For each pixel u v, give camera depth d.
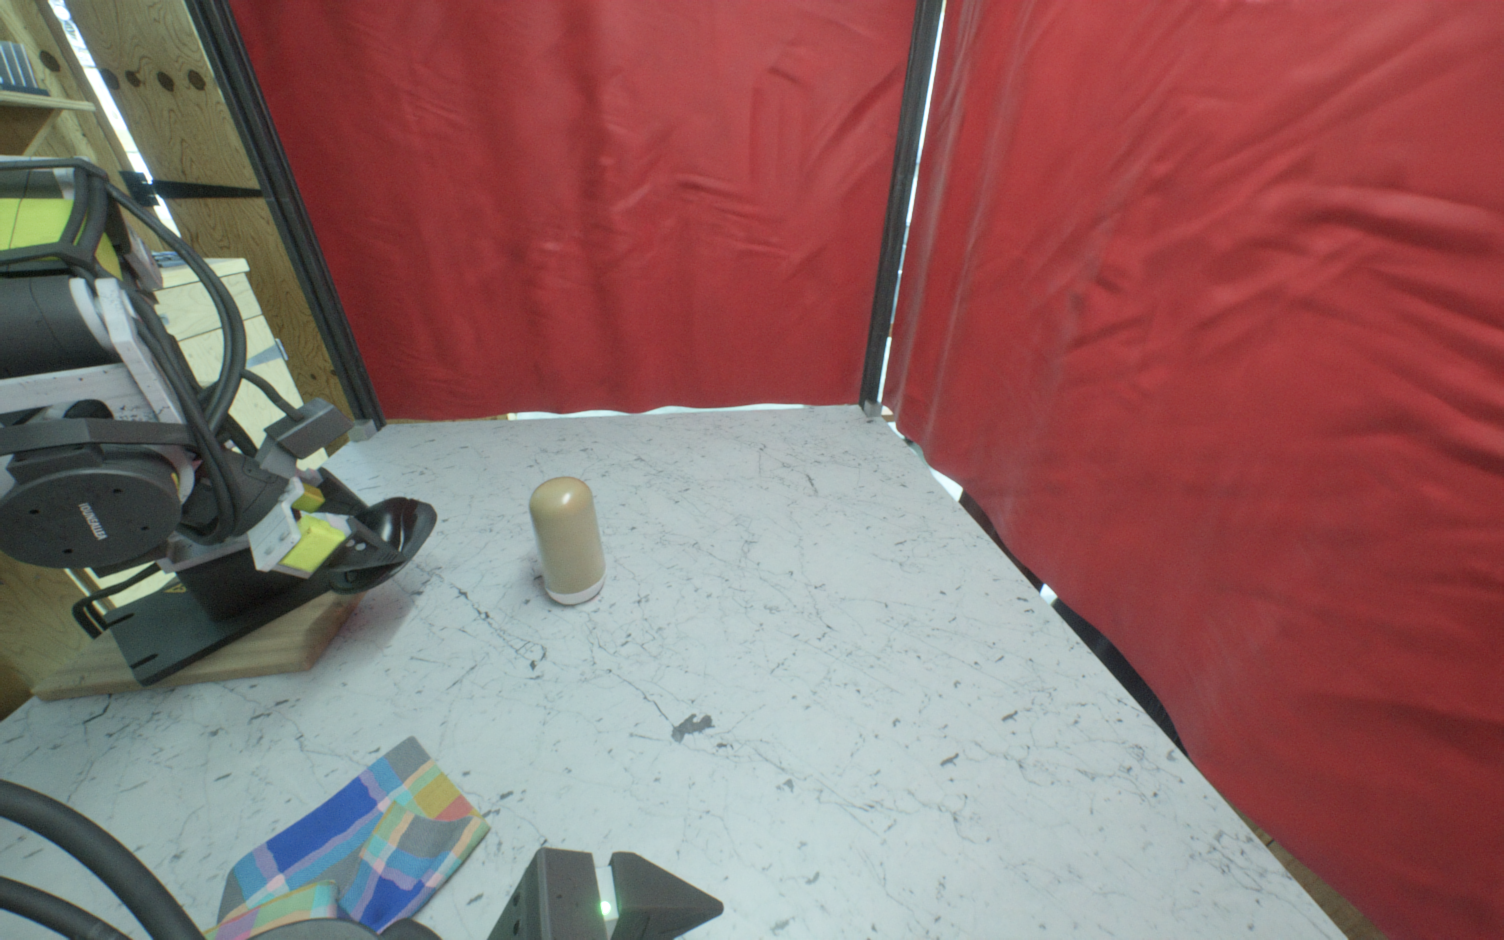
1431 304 0.262
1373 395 0.285
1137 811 0.349
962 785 0.360
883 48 0.713
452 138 0.684
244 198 1.487
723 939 0.282
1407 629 0.265
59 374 0.247
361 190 0.687
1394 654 0.271
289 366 1.747
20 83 1.038
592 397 0.905
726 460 0.772
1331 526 0.301
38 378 0.242
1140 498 0.436
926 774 0.366
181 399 0.279
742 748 0.378
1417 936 0.280
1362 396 0.291
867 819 0.339
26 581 0.928
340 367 0.756
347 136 0.657
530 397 0.889
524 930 0.150
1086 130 0.476
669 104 0.711
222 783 0.345
